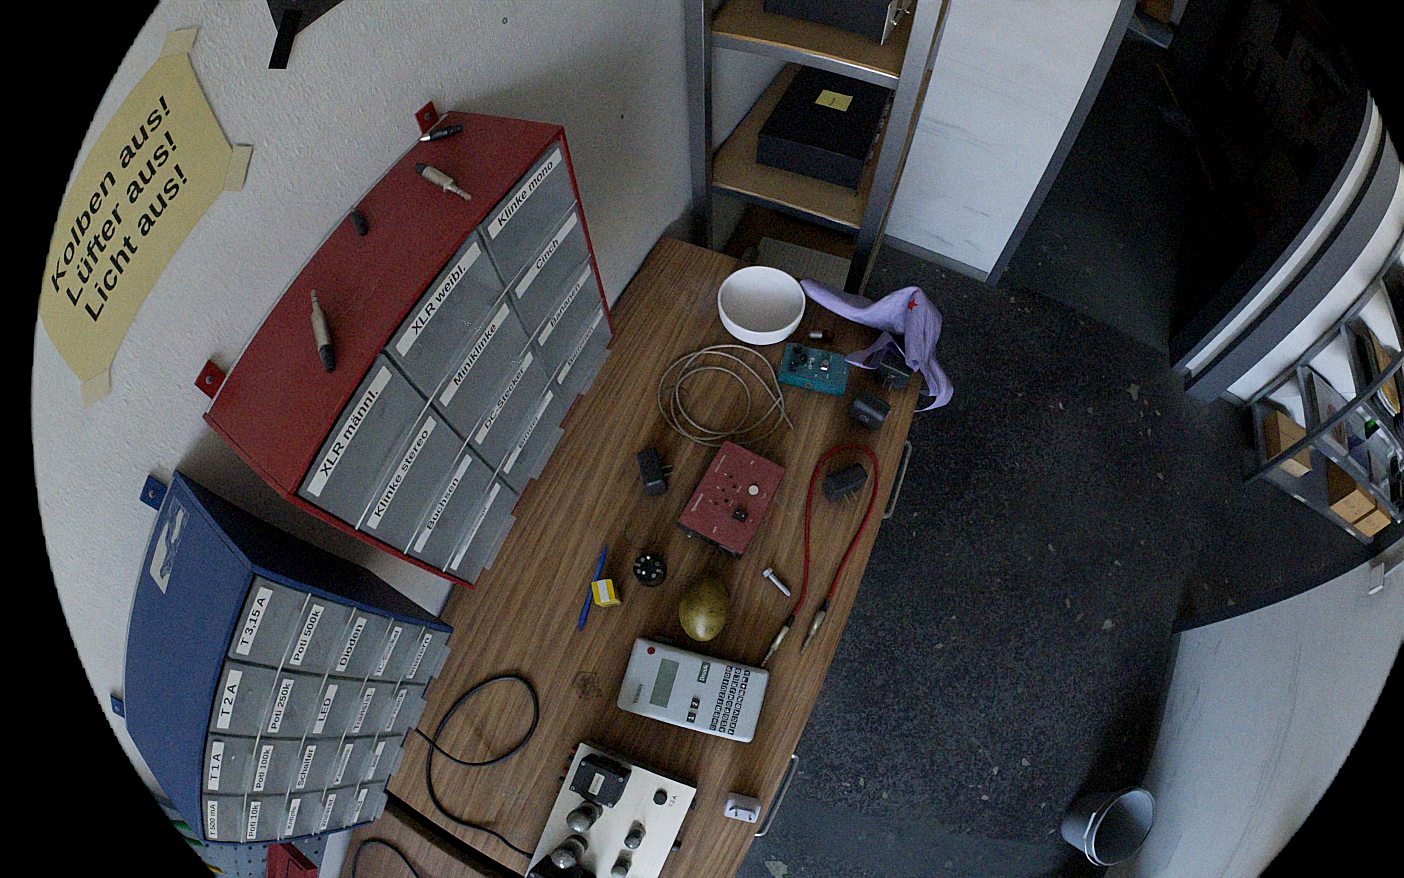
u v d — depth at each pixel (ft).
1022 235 6.457
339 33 0.971
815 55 2.725
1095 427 6.451
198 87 0.627
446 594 2.621
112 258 0.565
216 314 0.980
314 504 1.073
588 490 2.904
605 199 2.858
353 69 1.090
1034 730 4.766
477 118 1.497
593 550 2.759
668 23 2.587
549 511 2.842
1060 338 7.077
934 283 7.401
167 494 0.888
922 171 6.373
